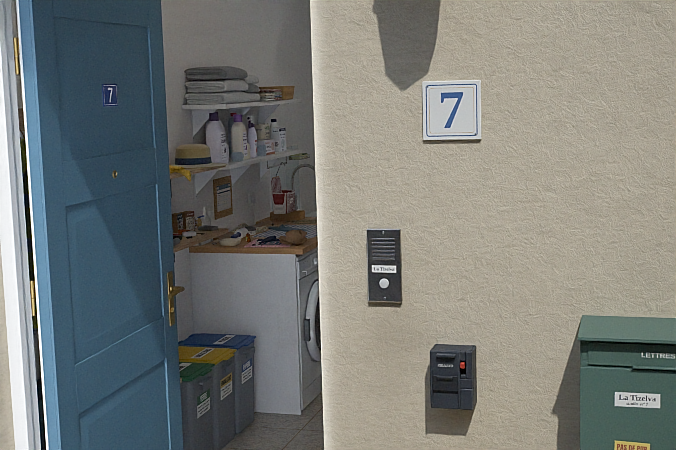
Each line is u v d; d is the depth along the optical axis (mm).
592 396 2207
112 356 3371
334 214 2458
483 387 2418
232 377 5282
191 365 4991
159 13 3717
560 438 2386
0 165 2875
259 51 6773
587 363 2207
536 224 2336
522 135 2318
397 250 2417
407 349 2455
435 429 2463
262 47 6826
